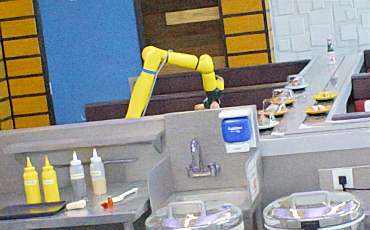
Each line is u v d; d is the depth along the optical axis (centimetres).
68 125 495.7
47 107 892.6
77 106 887.5
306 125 502.3
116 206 434.2
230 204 404.5
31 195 459.8
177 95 689.7
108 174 488.0
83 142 471.8
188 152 475.5
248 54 849.5
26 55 889.6
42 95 892.0
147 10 862.5
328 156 466.2
